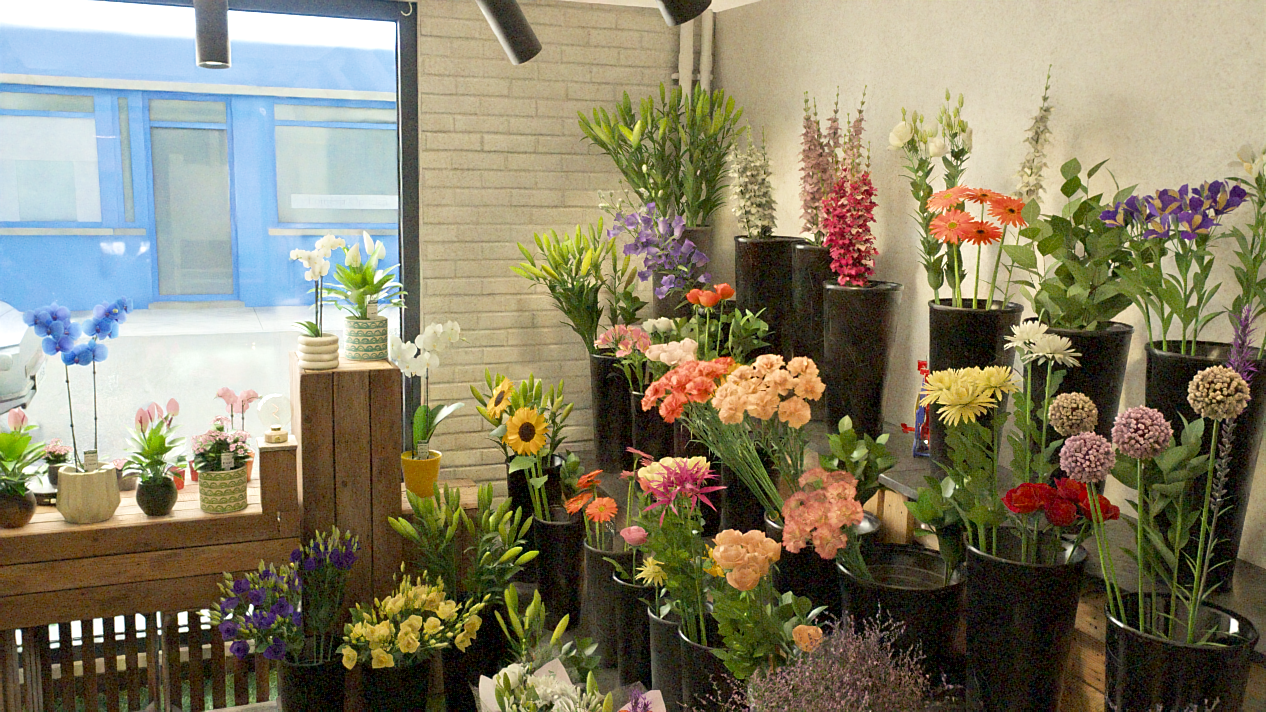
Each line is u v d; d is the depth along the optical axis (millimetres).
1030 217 2211
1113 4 2440
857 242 2870
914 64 3101
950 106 2963
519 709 2744
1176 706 1667
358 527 3568
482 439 4190
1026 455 2138
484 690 2745
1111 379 2230
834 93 3486
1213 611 1794
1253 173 2002
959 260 2615
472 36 3924
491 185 4037
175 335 11099
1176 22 2290
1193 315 1902
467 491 3925
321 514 3520
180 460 3304
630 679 3010
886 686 1778
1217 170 2213
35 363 7041
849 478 2326
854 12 3366
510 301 4136
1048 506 1947
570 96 4084
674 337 3543
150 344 10562
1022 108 2712
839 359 2935
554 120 4078
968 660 2084
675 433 3310
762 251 3379
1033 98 2676
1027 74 2692
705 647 2436
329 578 3415
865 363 2912
